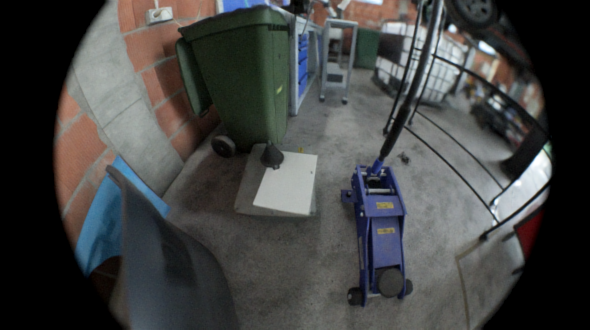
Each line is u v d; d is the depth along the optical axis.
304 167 0.752
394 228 0.547
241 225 0.703
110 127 0.363
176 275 0.216
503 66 2.209
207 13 0.740
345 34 3.978
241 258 0.582
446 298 0.335
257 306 0.429
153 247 0.198
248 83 0.635
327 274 0.545
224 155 1.022
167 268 0.201
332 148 1.128
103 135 0.334
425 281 0.443
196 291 0.262
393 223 0.561
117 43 0.251
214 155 1.061
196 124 1.048
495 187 0.762
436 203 0.759
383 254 0.486
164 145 0.756
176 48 0.478
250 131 0.867
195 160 1.019
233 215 0.739
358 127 1.341
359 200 0.691
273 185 0.673
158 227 0.257
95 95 0.239
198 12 0.660
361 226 0.614
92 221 0.228
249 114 0.773
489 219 0.569
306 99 1.740
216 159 1.031
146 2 0.274
